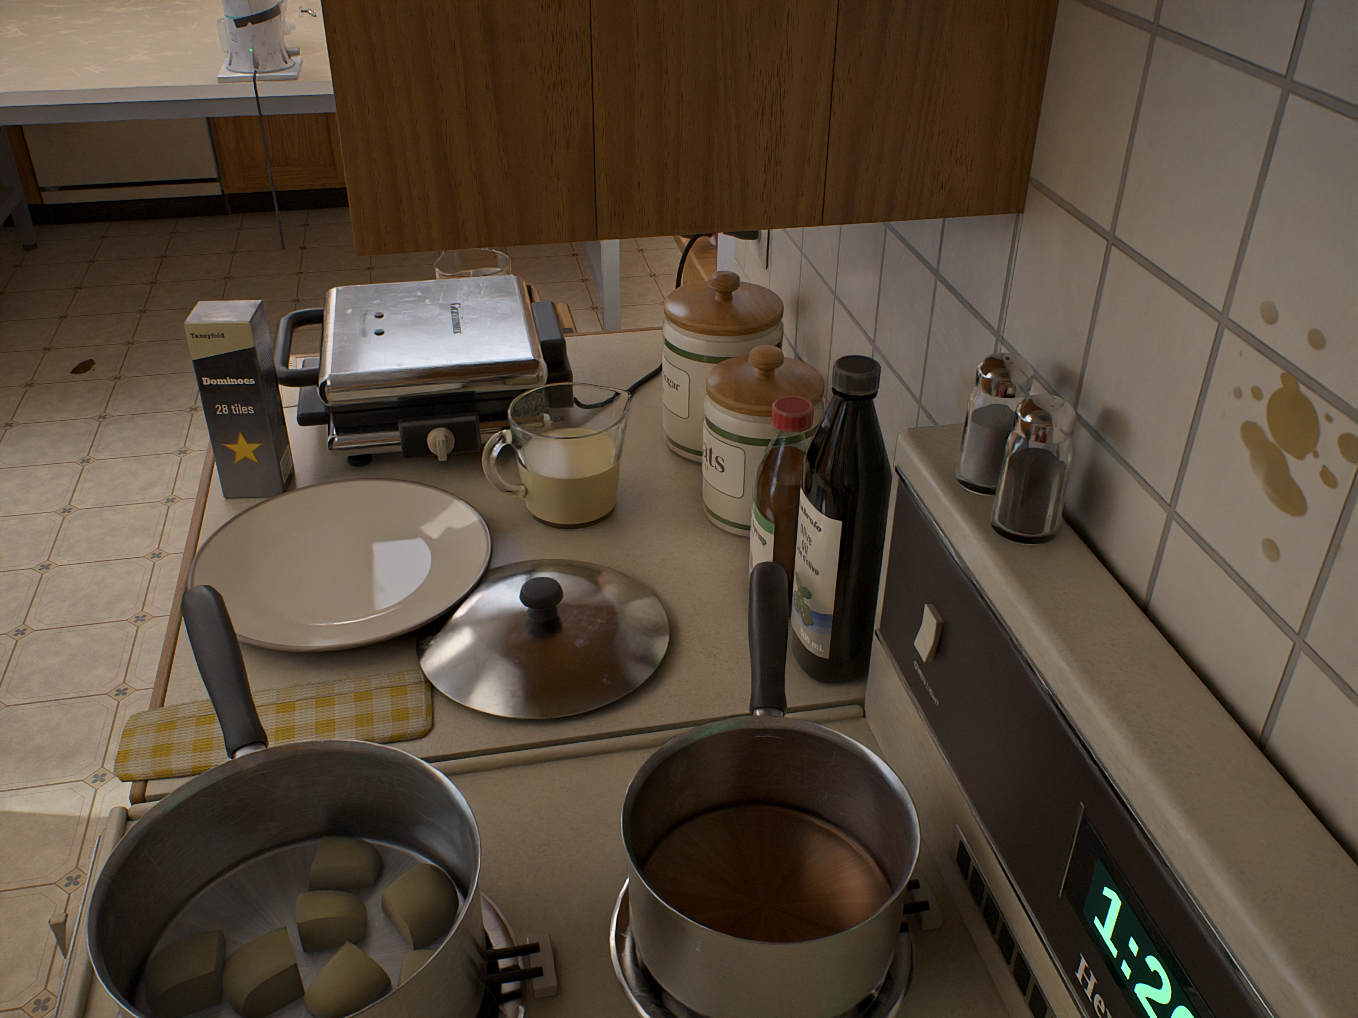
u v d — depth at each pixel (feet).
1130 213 2.175
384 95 2.177
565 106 2.252
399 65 2.155
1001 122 2.447
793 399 3.302
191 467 9.905
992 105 2.423
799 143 2.383
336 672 3.290
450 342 4.171
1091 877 2.058
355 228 2.293
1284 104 1.760
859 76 2.337
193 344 3.700
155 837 2.382
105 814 6.808
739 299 4.078
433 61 2.163
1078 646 2.124
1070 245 2.391
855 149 2.413
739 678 3.289
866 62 2.325
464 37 2.152
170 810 2.401
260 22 9.395
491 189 2.306
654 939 2.383
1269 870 1.716
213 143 14.262
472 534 3.735
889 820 2.584
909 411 3.319
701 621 3.493
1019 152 2.490
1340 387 1.709
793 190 2.433
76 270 13.299
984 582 2.380
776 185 2.420
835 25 2.275
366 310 4.384
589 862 2.792
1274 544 1.880
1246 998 1.666
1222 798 1.829
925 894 2.679
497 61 2.185
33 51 10.242
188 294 12.795
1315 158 1.710
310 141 14.272
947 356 3.030
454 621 3.366
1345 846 1.796
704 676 3.294
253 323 3.704
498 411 4.174
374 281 13.141
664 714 3.168
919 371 3.219
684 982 2.363
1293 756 1.891
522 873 2.764
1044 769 2.197
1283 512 1.855
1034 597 2.240
